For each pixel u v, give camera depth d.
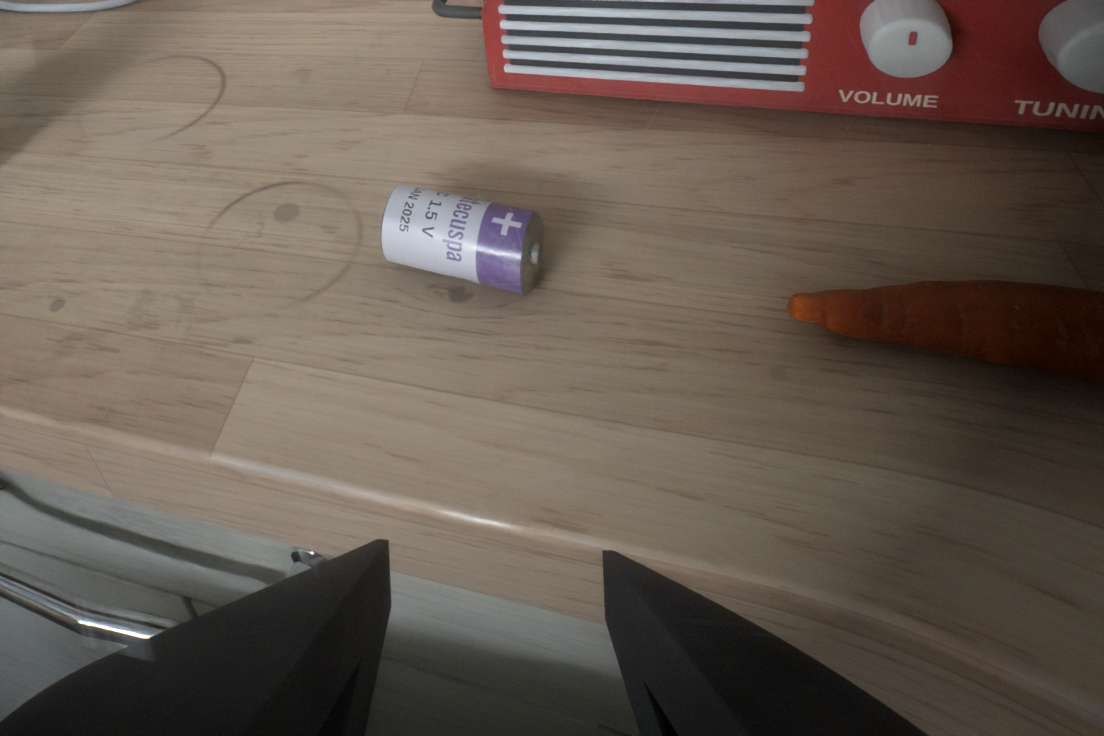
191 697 0.074
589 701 0.313
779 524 0.200
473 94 0.363
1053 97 0.274
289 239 0.310
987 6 0.267
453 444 0.233
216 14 0.473
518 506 0.215
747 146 0.307
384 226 0.277
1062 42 0.250
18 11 0.528
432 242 0.269
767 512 0.202
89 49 0.467
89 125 0.402
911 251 0.256
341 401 0.250
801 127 0.310
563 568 0.213
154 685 0.075
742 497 0.206
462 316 0.267
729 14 0.298
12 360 0.288
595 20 0.320
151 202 0.344
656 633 0.093
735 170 0.298
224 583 0.364
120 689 0.074
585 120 0.335
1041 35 0.261
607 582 0.115
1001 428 0.209
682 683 0.086
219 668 0.079
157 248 0.320
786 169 0.294
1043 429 0.208
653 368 0.240
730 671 0.081
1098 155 0.274
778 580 0.190
